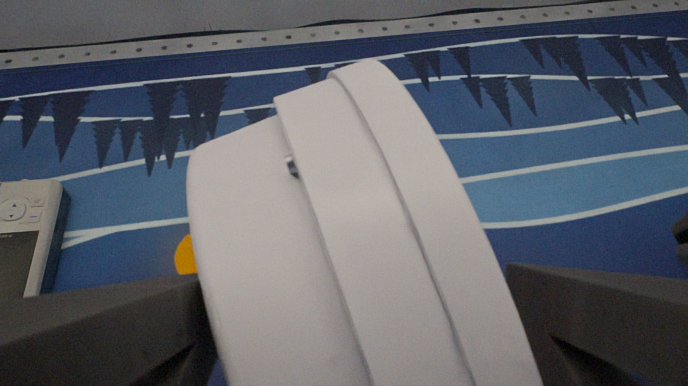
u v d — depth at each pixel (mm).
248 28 595
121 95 540
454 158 501
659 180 490
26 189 440
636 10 623
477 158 502
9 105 531
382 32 597
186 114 527
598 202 477
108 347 61
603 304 71
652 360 62
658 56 580
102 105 532
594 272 84
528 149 508
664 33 600
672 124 527
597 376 80
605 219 467
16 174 486
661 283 71
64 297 68
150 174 487
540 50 583
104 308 61
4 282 395
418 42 588
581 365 82
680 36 598
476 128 522
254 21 587
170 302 77
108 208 467
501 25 606
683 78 562
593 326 74
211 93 543
